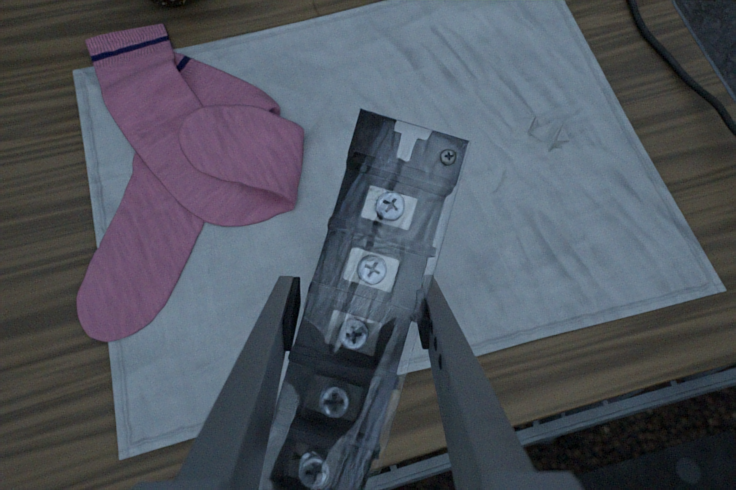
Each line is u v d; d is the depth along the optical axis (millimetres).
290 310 178
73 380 451
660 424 1172
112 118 539
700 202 512
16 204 507
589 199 511
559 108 547
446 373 143
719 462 1146
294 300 185
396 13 590
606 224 502
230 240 494
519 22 586
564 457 1146
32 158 524
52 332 465
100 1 593
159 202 504
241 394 129
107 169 519
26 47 570
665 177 521
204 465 107
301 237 495
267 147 507
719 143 535
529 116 542
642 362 458
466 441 118
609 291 479
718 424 1174
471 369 140
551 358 459
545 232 499
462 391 131
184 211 501
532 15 589
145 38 573
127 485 423
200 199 503
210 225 499
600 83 558
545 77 561
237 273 482
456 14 590
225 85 552
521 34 580
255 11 591
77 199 509
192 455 109
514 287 479
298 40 576
